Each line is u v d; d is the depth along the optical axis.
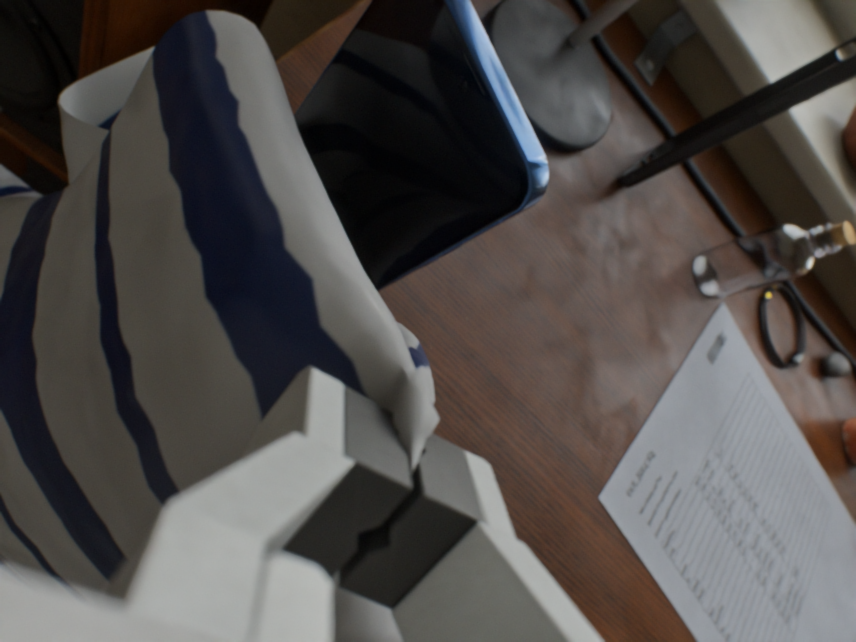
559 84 0.389
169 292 0.108
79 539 0.128
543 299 0.344
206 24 0.133
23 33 0.329
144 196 0.122
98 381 0.115
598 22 0.389
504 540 0.068
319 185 0.117
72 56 0.338
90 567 0.132
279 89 0.133
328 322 0.090
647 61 0.474
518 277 0.337
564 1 0.433
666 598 0.342
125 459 0.108
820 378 0.518
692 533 0.368
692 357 0.414
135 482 0.108
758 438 0.437
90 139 0.162
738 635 0.369
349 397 0.073
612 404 0.356
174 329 0.105
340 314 0.091
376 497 0.065
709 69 0.511
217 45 0.130
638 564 0.336
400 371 0.081
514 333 0.325
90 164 0.156
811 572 0.434
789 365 0.480
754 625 0.381
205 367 0.099
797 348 0.507
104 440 0.112
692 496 0.377
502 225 0.340
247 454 0.076
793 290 0.519
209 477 0.096
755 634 0.379
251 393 0.093
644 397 0.375
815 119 0.497
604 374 0.359
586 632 0.062
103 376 0.114
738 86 0.474
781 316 0.505
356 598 0.088
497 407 0.306
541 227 0.359
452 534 0.069
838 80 0.297
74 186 0.160
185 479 0.100
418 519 0.067
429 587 0.070
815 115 0.500
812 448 0.480
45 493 0.131
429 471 0.071
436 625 0.068
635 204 0.421
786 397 0.476
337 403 0.069
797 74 0.373
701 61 0.510
